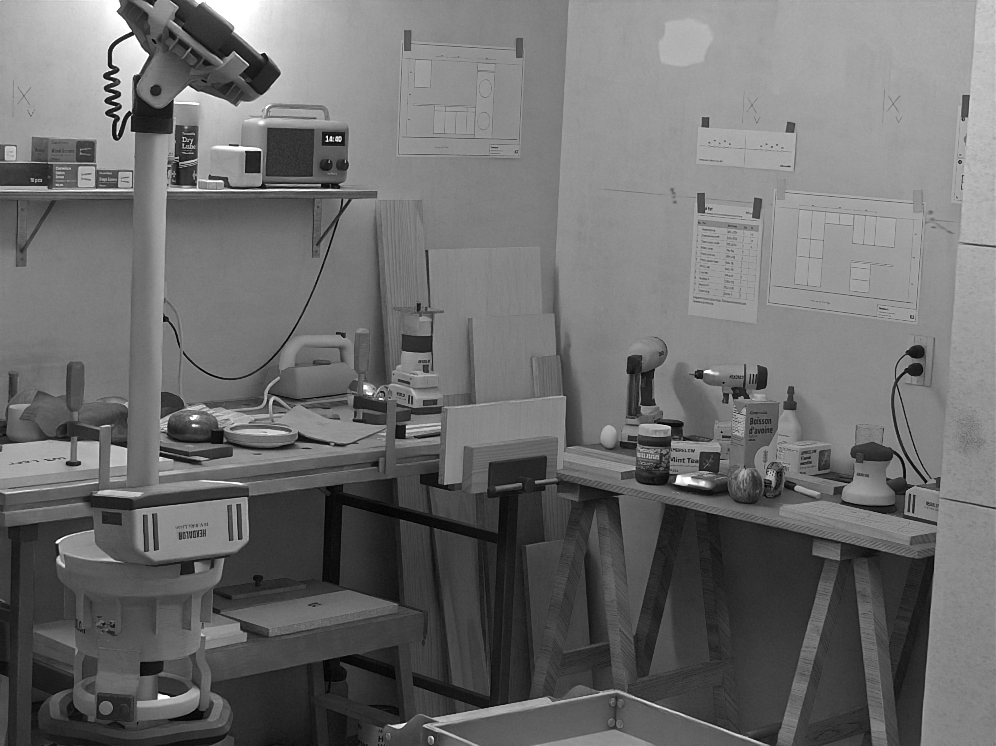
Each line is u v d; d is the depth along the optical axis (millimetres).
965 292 4156
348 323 5276
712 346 5410
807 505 4624
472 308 5518
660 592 5403
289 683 5290
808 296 5193
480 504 5488
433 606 5364
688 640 5524
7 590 4680
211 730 2411
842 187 5107
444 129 5419
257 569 5171
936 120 4916
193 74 2327
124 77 4725
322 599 4682
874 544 4385
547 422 4736
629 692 5020
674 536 5364
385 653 5507
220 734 2420
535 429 4711
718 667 5248
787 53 5195
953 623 4221
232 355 5035
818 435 5200
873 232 5052
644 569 5613
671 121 5459
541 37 5622
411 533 5318
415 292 5346
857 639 5156
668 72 5456
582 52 5654
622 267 5603
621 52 5560
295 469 4294
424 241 5372
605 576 5038
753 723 5393
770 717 5354
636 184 5552
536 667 5212
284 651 4415
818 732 4791
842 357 5137
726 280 5365
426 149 5384
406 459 4517
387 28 5244
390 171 5310
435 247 5450
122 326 4805
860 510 4597
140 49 4745
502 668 4852
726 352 5381
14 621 3936
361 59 5198
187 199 4886
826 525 4506
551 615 5167
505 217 5613
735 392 5183
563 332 5762
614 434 5324
